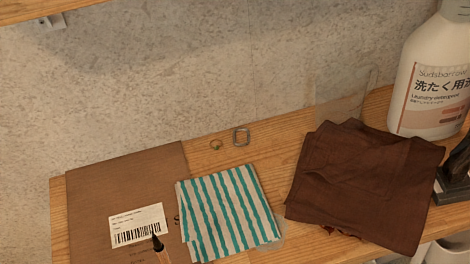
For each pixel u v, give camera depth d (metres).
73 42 0.572
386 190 0.652
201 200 0.668
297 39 0.665
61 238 0.658
